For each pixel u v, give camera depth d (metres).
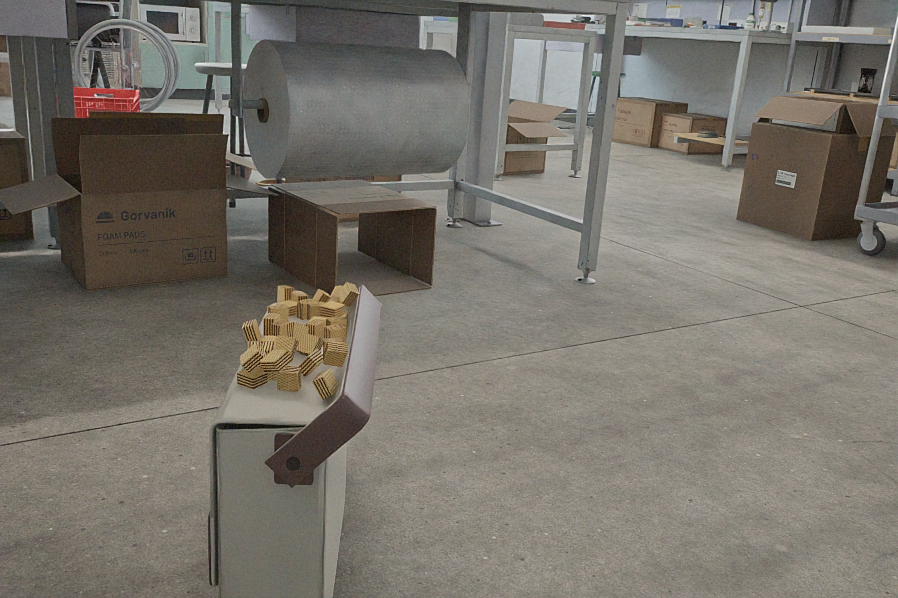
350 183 2.473
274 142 2.063
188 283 2.207
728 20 5.473
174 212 2.162
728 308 2.302
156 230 2.149
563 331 2.034
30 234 2.519
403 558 1.122
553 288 2.379
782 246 3.085
